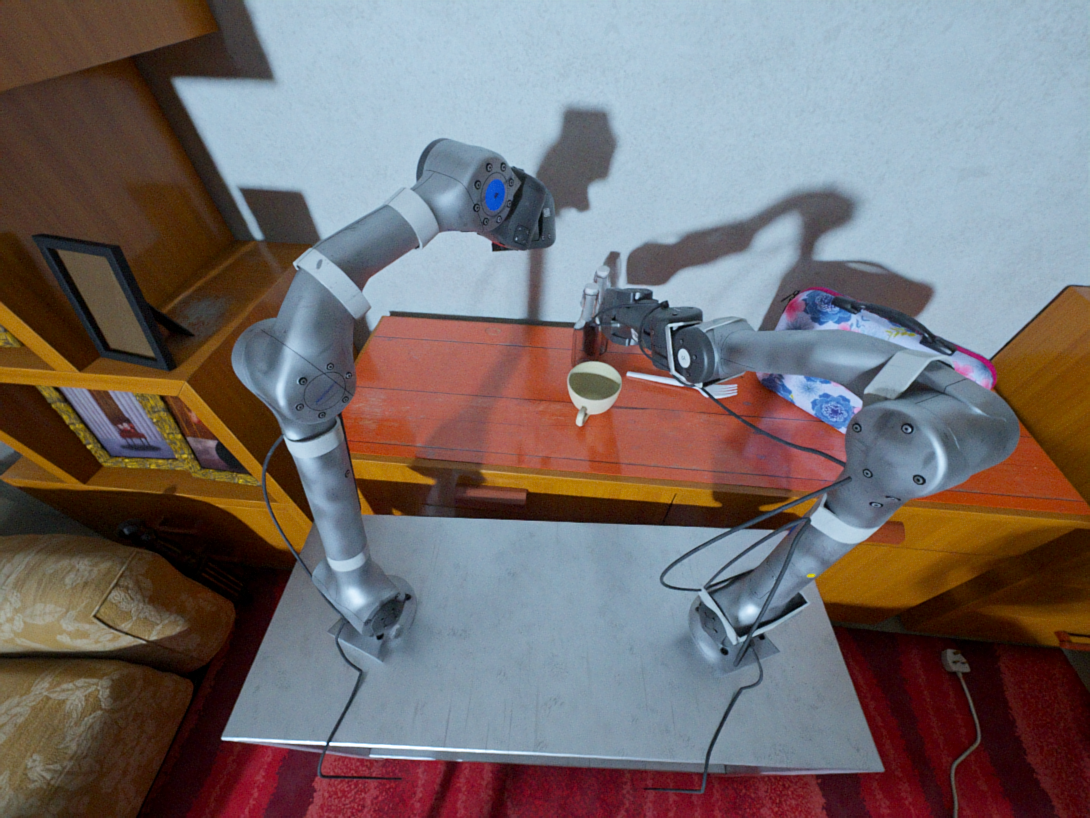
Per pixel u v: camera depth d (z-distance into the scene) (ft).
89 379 2.225
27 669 2.660
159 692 2.927
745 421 1.384
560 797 3.194
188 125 2.599
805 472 2.466
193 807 3.146
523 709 1.863
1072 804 3.187
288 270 2.857
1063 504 2.341
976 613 3.434
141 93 2.391
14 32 1.434
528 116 2.394
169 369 2.186
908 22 1.972
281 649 2.009
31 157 1.942
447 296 3.355
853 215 2.622
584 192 2.671
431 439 2.605
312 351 1.022
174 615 2.971
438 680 1.932
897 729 3.476
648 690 1.912
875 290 2.976
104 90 2.210
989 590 3.153
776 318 3.220
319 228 3.025
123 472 3.302
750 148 2.408
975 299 2.955
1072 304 2.761
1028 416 2.976
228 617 3.488
